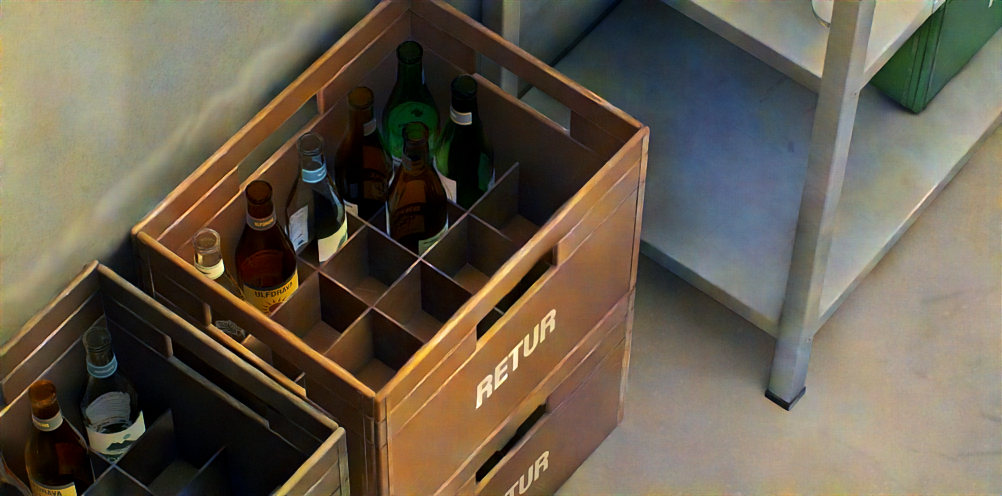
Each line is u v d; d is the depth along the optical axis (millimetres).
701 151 3082
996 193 3229
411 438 2530
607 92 3130
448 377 2523
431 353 2457
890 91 3108
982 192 3229
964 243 3185
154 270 2548
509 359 2628
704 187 3053
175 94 2512
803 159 3078
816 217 2763
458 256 2792
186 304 2551
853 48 2541
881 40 2632
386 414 2445
